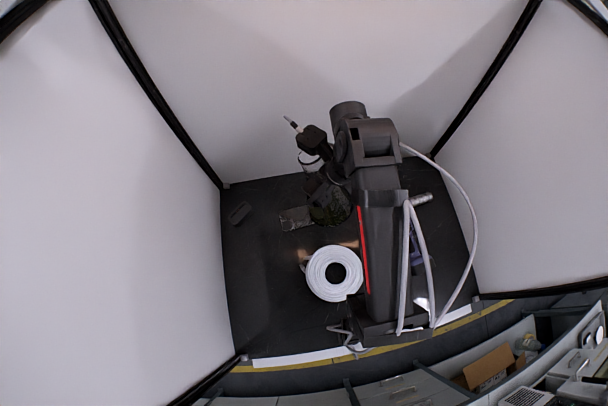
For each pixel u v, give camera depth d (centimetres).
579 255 27.5
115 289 22.4
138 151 33.0
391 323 23.3
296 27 33.0
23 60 8.3
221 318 56.3
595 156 22.3
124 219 27.6
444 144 75.8
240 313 62.8
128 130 30.1
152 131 38.0
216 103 45.4
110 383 15.1
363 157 25.2
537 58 29.7
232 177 76.0
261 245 71.3
